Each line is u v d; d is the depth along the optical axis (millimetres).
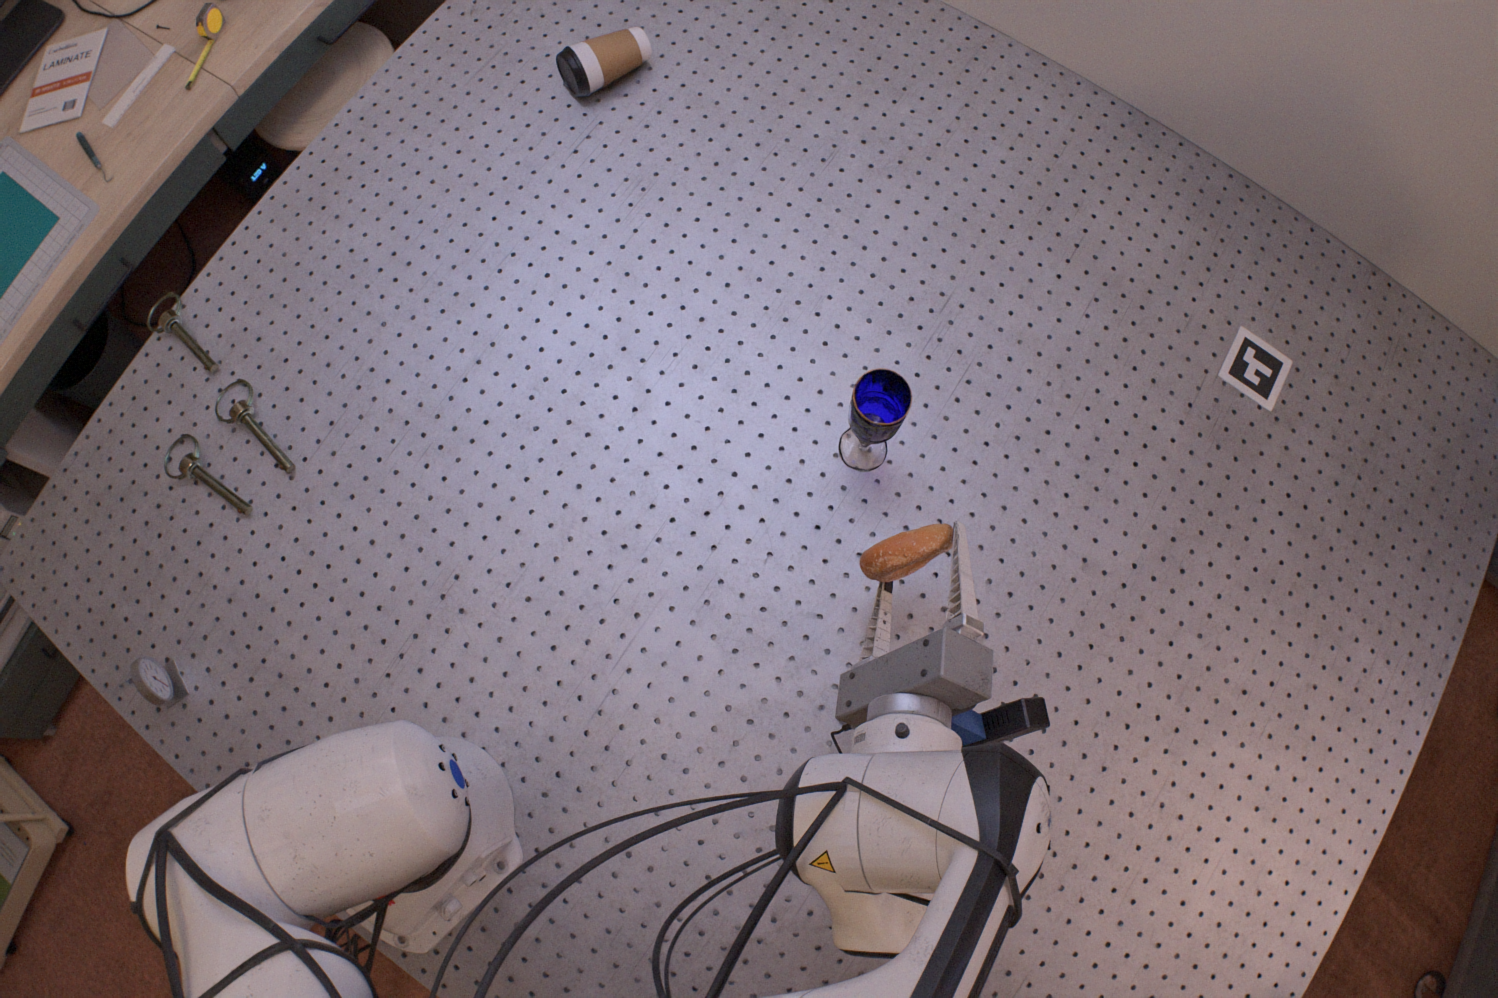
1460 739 1764
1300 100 924
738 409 988
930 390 995
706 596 935
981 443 980
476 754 873
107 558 937
